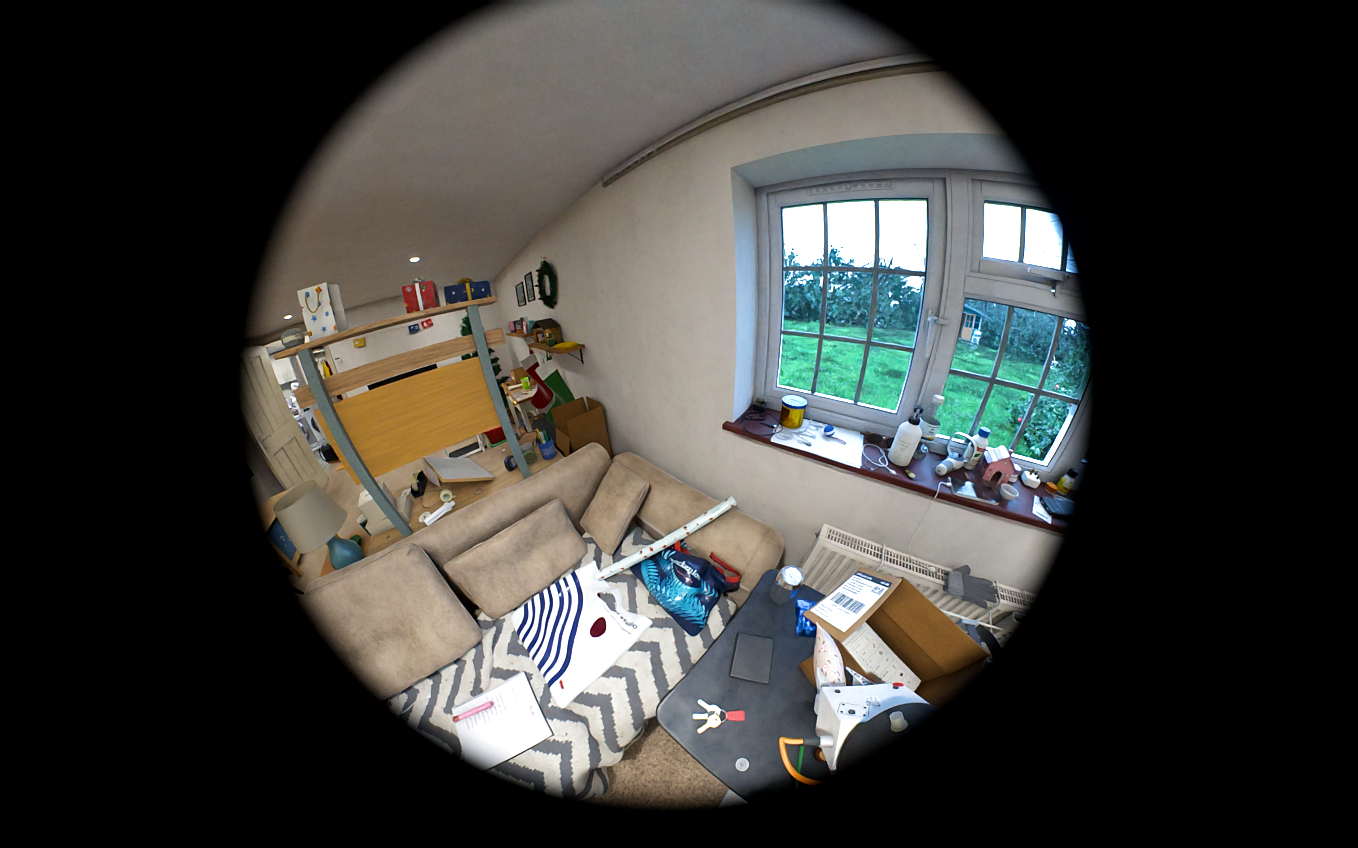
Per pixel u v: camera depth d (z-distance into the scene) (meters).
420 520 0.655
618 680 0.428
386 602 0.334
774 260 0.744
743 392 0.885
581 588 0.722
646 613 0.648
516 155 0.563
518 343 2.714
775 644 0.364
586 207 1.029
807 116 0.351
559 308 1.563
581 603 0.647
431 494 0.811
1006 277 0.271
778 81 0.324
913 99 0.185
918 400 0.541
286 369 1.635
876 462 0.555
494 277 2.754
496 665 0.415
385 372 0.522
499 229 1.206
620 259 0.989
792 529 0.811
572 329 1.513
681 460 1.156
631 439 1.427
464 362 0.732
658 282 0.889
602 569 0.784
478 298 0.720
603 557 0.873
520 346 2.677
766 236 0.720
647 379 1.130
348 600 0.253
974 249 0.317
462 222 0.937
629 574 0.793
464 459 1.034
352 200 0.365
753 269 0.758
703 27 0.198
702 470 1.072
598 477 1.099
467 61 0.173
